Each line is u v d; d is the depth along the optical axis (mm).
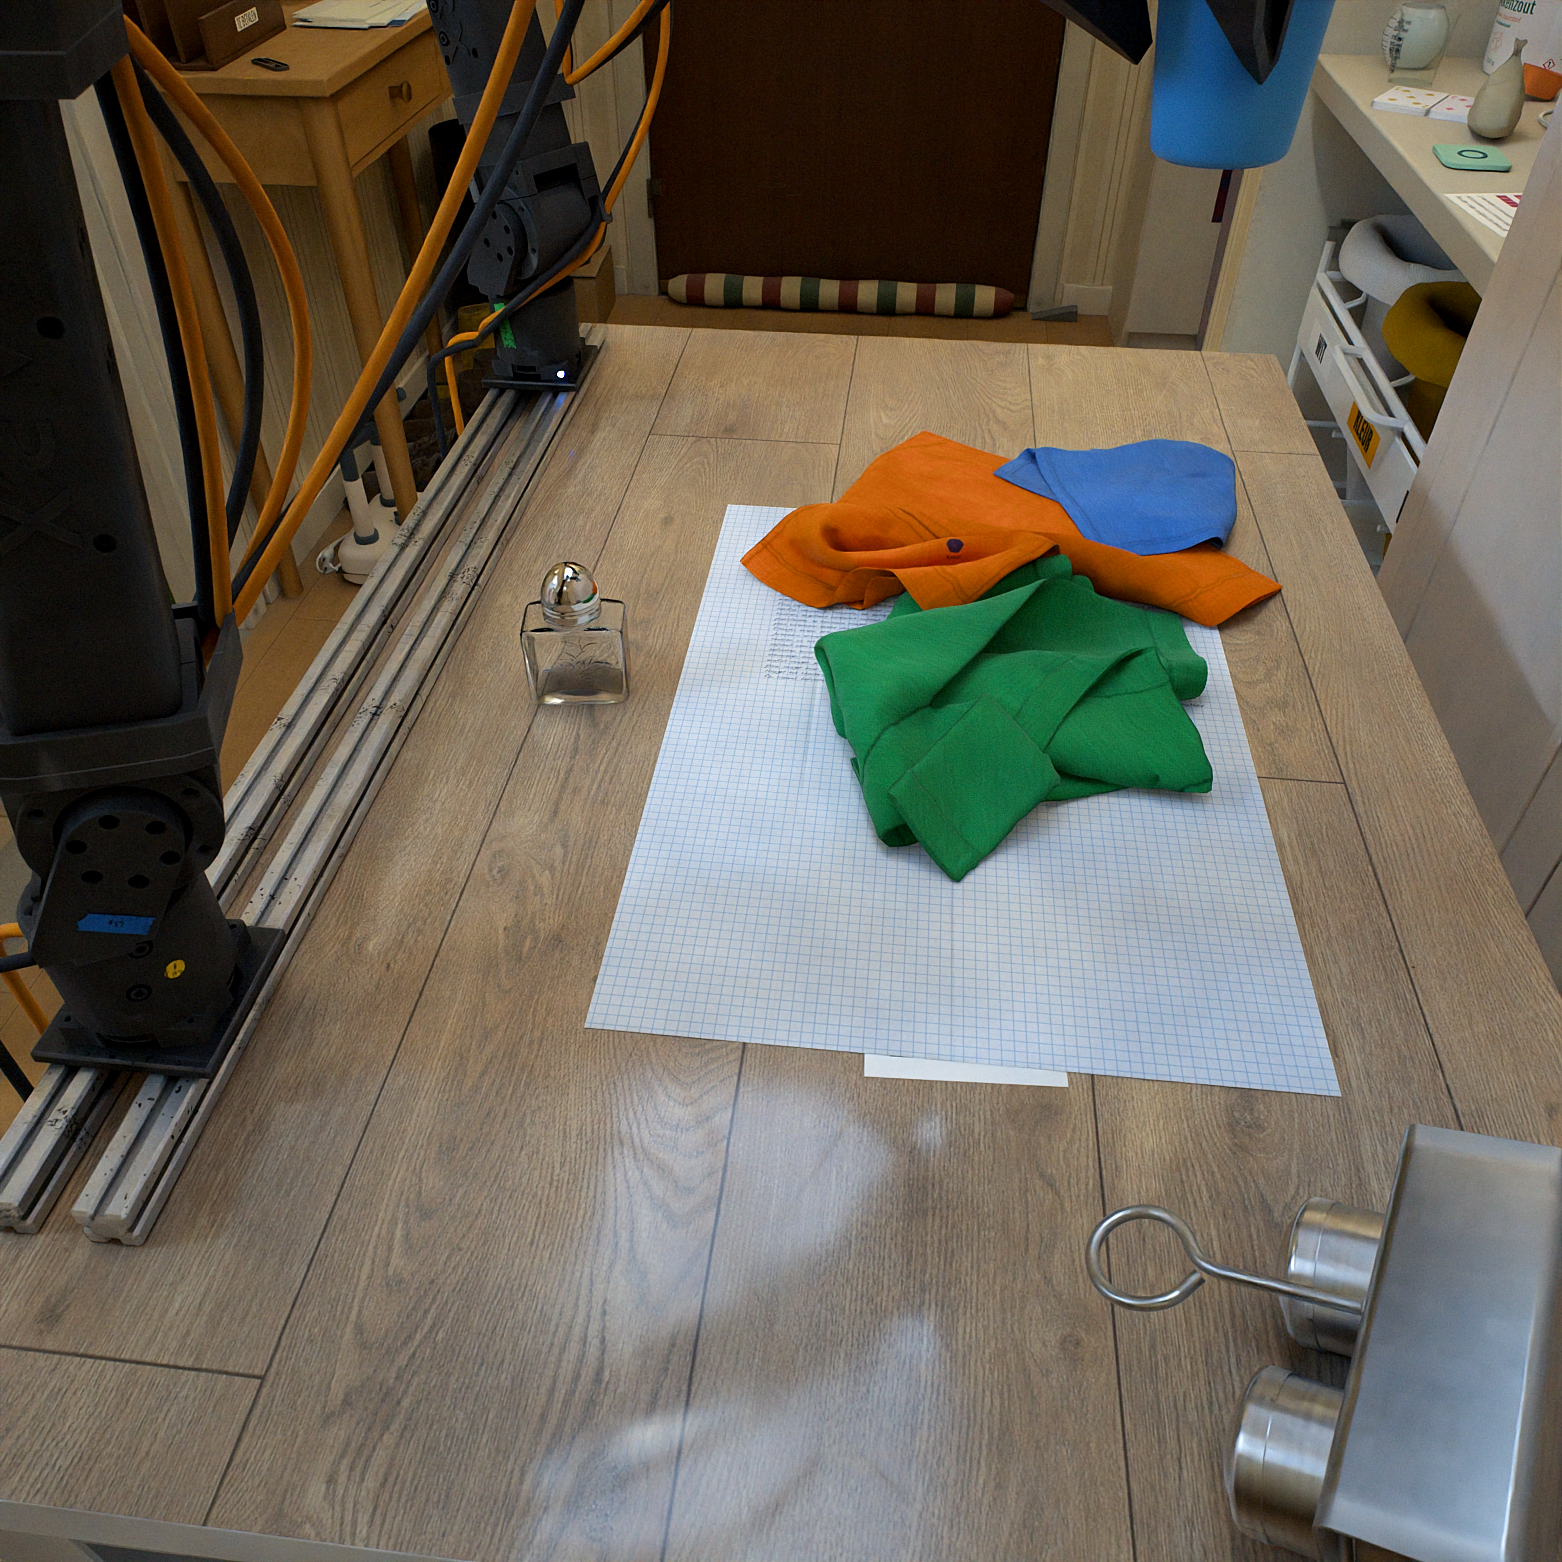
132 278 1707
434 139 2583
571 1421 390
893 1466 381
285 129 1654
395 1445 385
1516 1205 356
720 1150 461
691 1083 483
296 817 594
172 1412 392
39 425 319
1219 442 878
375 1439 386
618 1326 413
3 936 498
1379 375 1346
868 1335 410
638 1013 507
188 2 1611
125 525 345
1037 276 3058
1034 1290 422
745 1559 362
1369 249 1426
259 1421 390
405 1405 394
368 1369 402
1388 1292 348
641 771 618
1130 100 2792
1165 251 2714
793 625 711
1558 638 782
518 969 525
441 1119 471
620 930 540
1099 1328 412
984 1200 446
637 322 3071
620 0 2763
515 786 610
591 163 821
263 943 501
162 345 1784
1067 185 2913
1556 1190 356
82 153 1603
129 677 372
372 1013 508
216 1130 467
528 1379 400
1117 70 2756
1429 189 1082
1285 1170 455
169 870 405
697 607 725
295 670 2015
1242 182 1642
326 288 2291
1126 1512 371
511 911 549
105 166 1631
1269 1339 409
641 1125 469
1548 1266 339
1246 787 609
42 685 364
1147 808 598
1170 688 621
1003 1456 383
